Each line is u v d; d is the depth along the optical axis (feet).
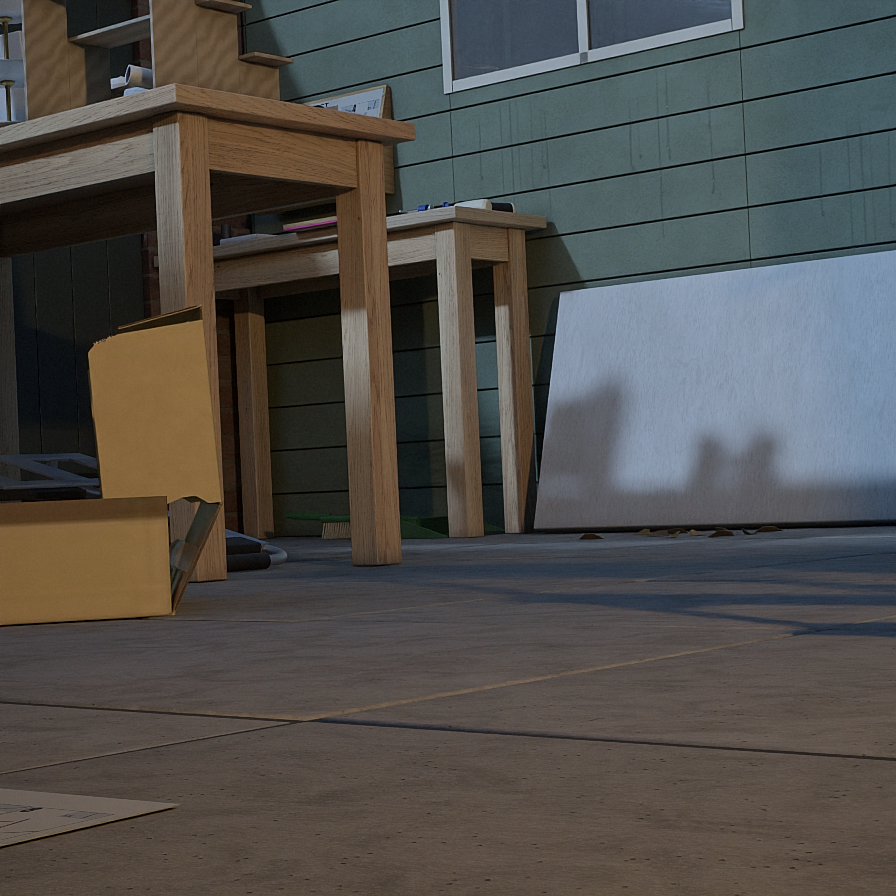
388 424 10.856
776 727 3.308
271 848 2.404
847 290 14.079
